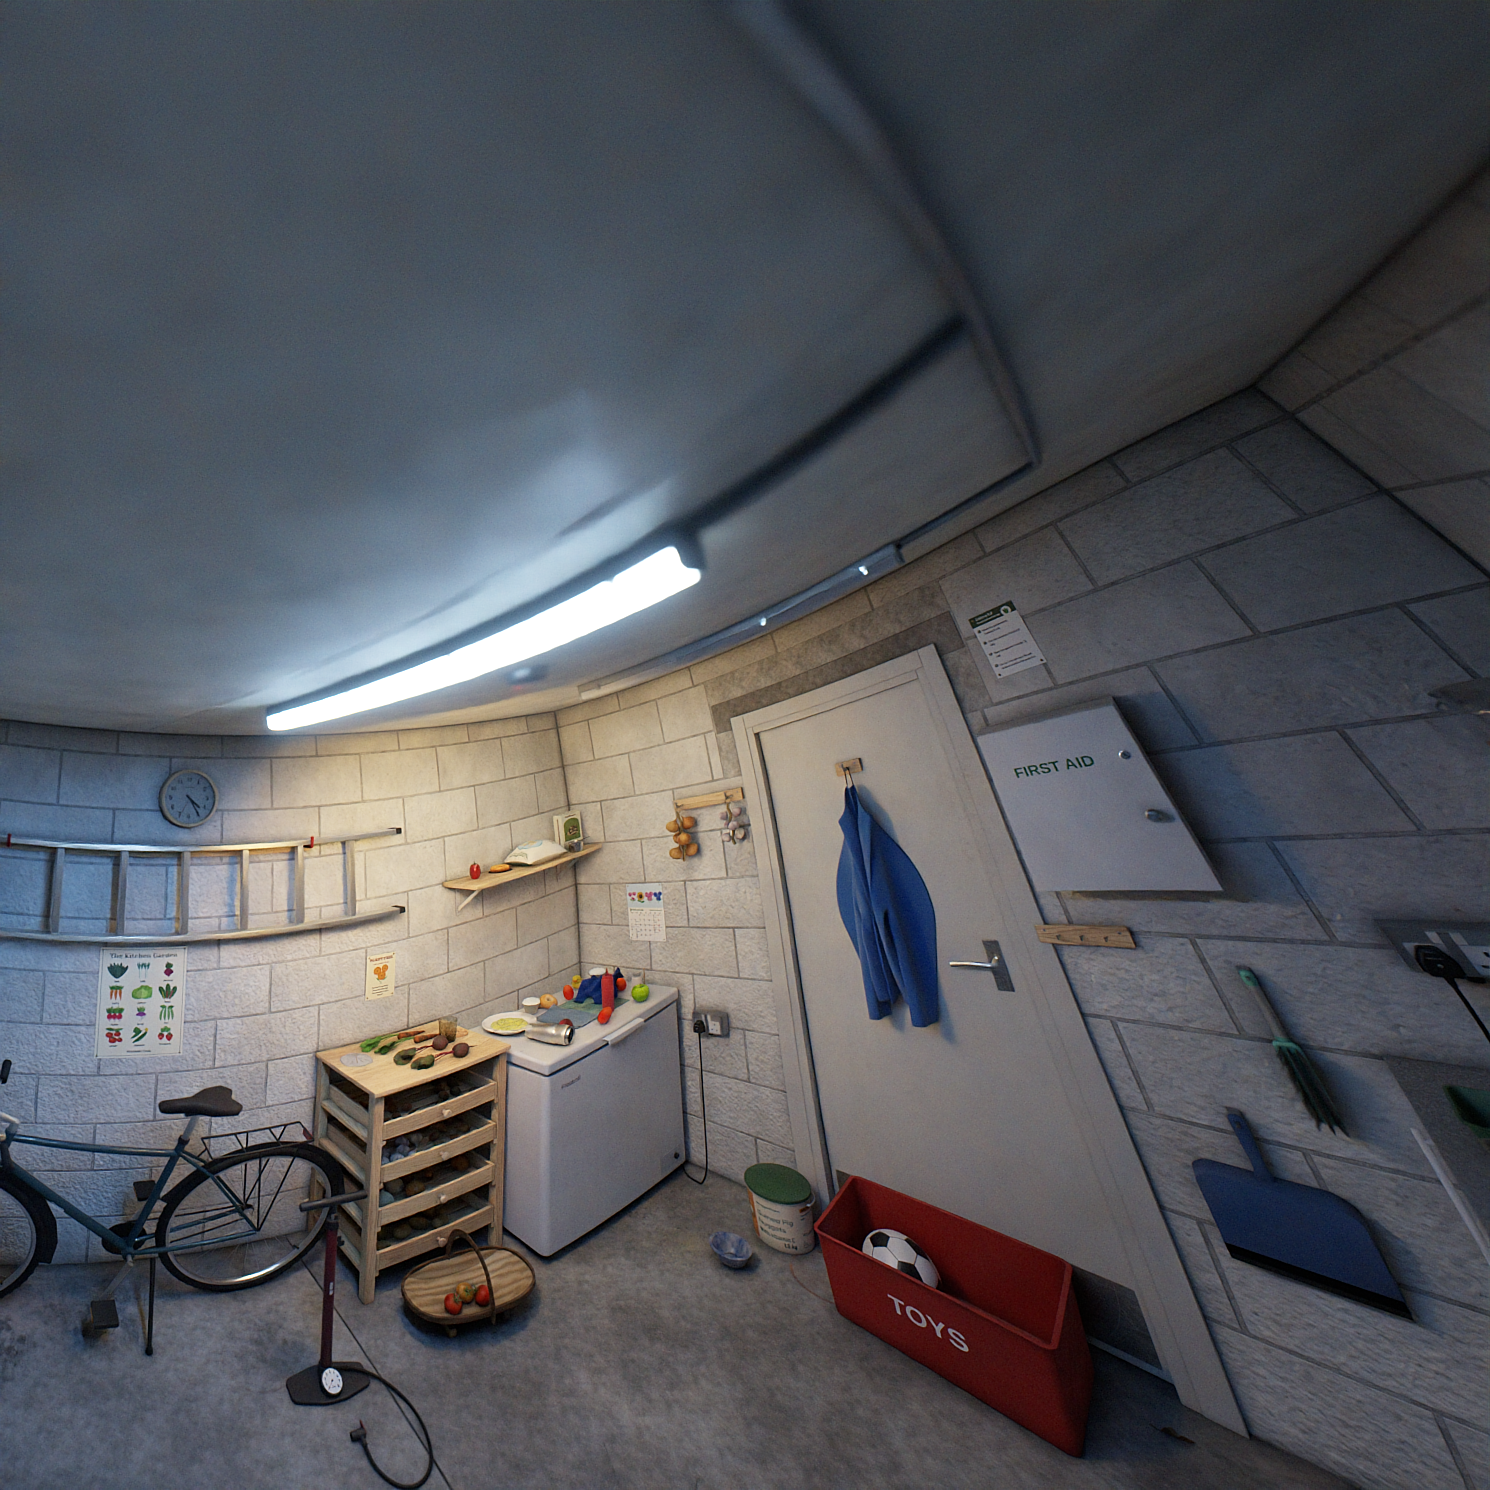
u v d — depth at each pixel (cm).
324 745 219.8
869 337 22.0
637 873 153.5
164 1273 65.8
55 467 40.1
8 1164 69.6
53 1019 136.1
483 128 18.3
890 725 77.4
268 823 196.1
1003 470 37.0
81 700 138.6
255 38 16.8
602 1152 64.7
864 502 44.7
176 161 21.0
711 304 23.1
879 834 65.3
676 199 18.7
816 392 27.6
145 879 176.0
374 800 206.9
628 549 51.5
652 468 37.4
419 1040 127.1
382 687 94.7
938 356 19.6
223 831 191.9
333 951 163.7
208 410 33.8
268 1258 69.5
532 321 26.0
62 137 20.4
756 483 37.7
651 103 15.7
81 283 26.4
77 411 34.5
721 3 11.6
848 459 35.4
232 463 38.5
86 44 17.4
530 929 168.7
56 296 27.1
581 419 32.5
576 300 24.5
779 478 35.2
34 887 167.4
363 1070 115.2
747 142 15.4
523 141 18.4
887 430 30.6
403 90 17.7
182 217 23.1
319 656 87.1
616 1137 67.4
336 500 42.3
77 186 22.1
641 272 22.4
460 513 43.8
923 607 77.1
